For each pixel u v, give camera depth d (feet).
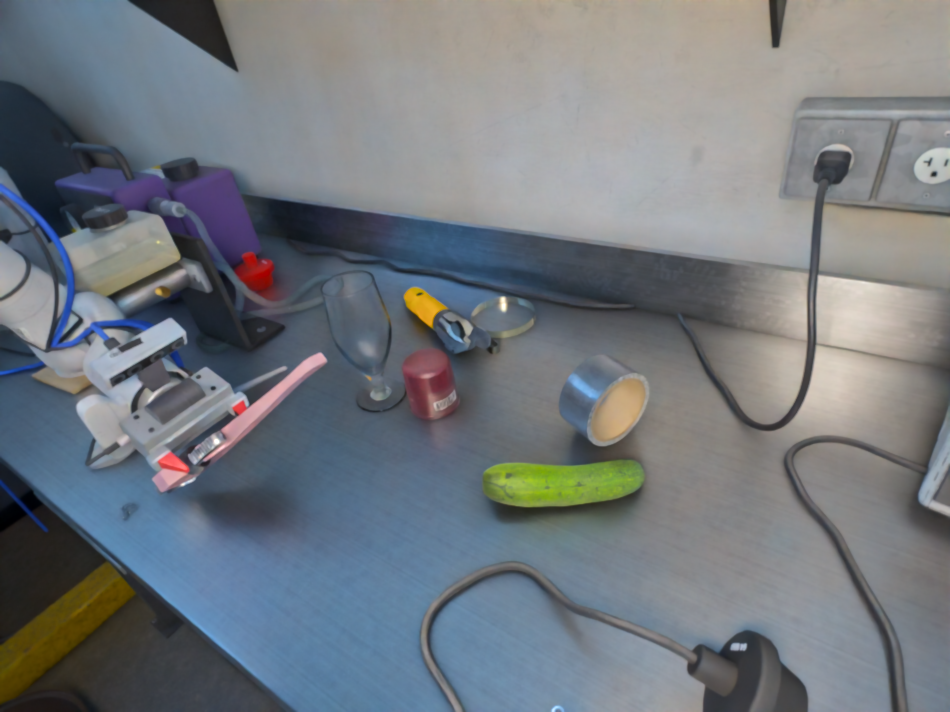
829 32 1.926
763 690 1.183
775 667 1.215
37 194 4.838
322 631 1.667
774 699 1.177
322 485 2.149
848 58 1.936
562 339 2.724
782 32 1.997
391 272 3.581
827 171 1.831
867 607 1.515
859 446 1.856
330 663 1.586
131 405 2.115
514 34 2.540
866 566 1.607
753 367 2.370
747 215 2.411
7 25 5.102
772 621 1.518
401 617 1.669
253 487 2.190
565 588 1.674
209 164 4.522
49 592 5.526
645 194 2.614
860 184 1.949
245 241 3.884
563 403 2.060
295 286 3.602
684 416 2.190
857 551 1.647
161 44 4.008
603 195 2.736
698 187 2.461
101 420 1.931
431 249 3.465
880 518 1.724
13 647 4.718
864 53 1.906
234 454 2.362
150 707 4.485
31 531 6.228
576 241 2.841
